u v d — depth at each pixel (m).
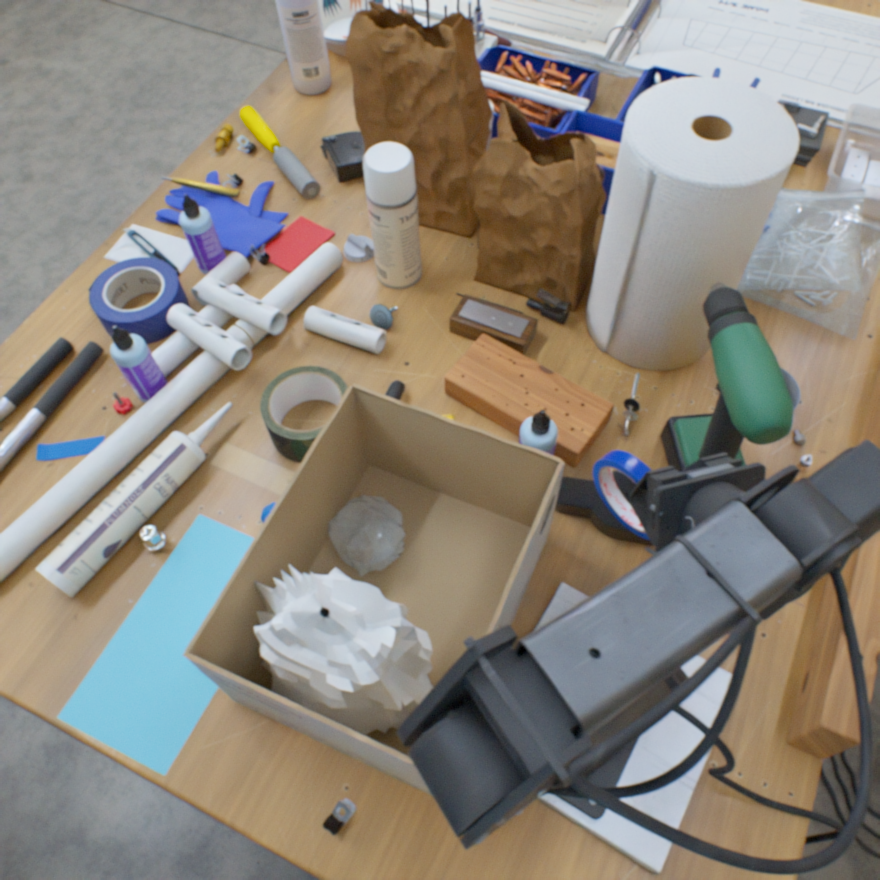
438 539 0.890
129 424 0.938
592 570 0.873
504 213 0.981
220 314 1.042
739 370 0.747
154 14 3.090
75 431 0.977
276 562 0.775
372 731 0.781
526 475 0.801
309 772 0.766
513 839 0.733
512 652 0.433
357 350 1.040
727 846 0.728
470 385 0.961
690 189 0.766
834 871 1.512
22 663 0.825
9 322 2.262
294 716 0.685
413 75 0.970
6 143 2.684
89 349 1.017
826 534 0.462
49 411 0.978
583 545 0.889
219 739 0.783
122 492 0.874
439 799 0.445
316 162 1.239
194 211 1.024
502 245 1.031
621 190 0.839
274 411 0.947
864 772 0.456
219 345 0.958
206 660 0.700
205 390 0.997
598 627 0.432
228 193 1.174
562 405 0.944
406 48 0.942
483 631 0.834
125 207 2.510
